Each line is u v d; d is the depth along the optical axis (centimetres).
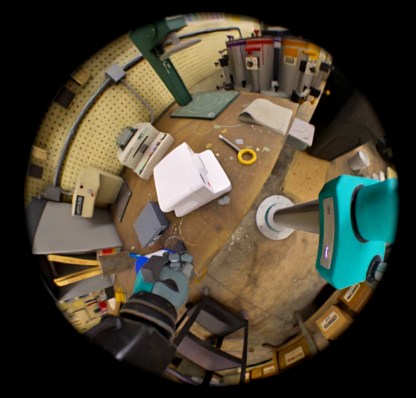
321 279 54.1
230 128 24.9
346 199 10.9
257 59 14.2
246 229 99.7
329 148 56.6
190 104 33.7
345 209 10.8
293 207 47.8
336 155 58.2
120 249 31.5
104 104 16.5
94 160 26.0
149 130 27.1
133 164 29.6
